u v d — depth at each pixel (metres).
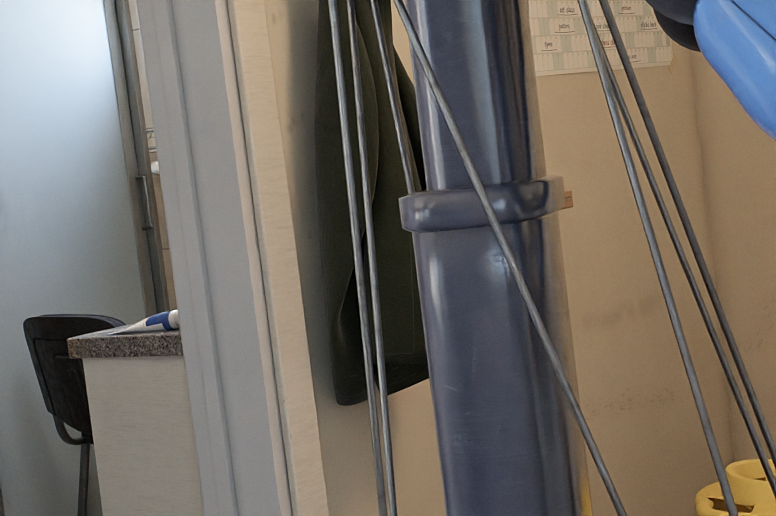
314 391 2.376
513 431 1.159
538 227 1.163
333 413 2.411
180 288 2.360
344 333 2.347
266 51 2.305
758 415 1.210
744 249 3.549
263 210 2.278
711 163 3.569
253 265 2.277
